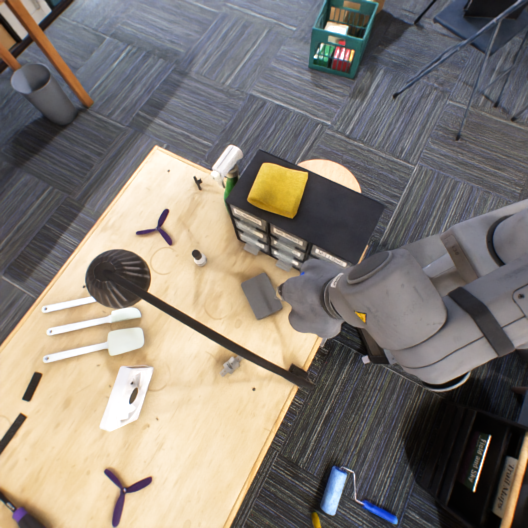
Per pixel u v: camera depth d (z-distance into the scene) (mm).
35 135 2000
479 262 725
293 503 1355
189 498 639
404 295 269
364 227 582
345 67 2015
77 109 2055
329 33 1835
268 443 666
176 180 870
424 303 273
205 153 1919
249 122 1980
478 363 283
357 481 1373
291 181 607
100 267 336
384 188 1809
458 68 2060
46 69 1836
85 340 744
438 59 2049
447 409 1412
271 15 2263
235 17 2268
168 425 682
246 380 706
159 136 1969
